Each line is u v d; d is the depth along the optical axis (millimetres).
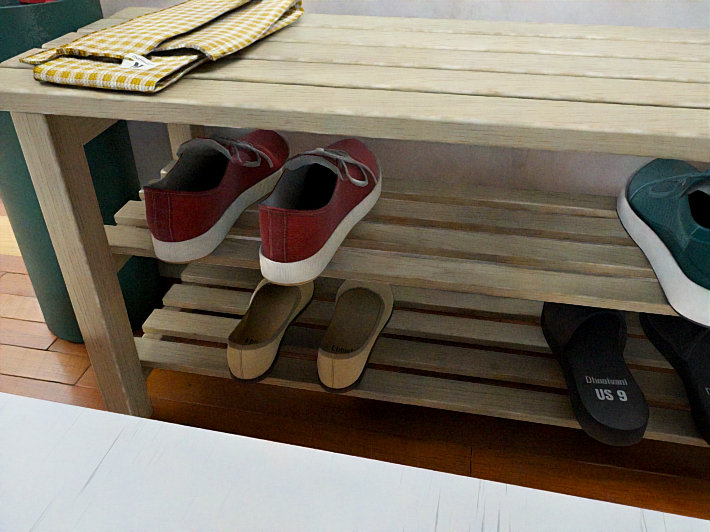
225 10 665
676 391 737
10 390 870
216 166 812
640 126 466
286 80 566
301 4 746
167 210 623
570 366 734
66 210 617
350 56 624
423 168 903
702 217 690
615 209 752
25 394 864
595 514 445
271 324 830
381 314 825
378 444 788
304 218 590
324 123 507
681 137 457
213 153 762
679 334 753
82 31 725
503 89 538
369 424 816
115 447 497
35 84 557
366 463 483
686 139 457
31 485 468
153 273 979
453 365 776
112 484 469
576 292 614
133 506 453
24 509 451
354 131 505
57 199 612
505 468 757
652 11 735
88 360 920
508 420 820
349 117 500
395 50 641
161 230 631
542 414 708
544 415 707
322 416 828
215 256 674
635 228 685
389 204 766
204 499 457
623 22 748
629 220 699
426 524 439
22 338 962
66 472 478
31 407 533
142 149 980
